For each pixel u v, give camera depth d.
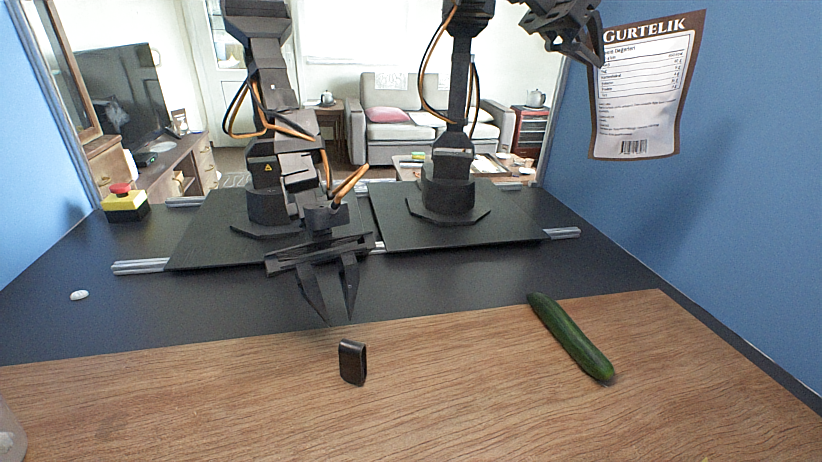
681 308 0.690
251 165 0.788
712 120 0.652
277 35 0.585
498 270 0.775
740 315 0.631
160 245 0.805
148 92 2.480
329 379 0.523
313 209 0.421
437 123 3.716
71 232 0.837
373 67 4.208
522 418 0.483
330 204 0.418
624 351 0.592
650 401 0.513
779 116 0.556
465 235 0.844
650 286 0.748
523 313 0.660
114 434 0.444
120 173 1.744
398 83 4.040
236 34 0.576
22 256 0.709
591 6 0.439
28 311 0.617
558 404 0.504
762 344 0.602
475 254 0.826
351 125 3.510
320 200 0.508
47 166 0.791
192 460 0.422
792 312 0.559
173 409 0.474
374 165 3.985
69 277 0.698
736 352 0.600
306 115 0.545
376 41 4.020
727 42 0.619
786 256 0.561
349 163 4.008
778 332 0.578
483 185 1.110
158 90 2.626
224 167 3.753
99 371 0.519
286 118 0.529
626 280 0.763
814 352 0.536
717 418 0.495
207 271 0.732
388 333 0.605
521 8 4.192
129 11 2.782
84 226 0.862
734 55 0.610
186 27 3.704
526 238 0.843
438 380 0.529
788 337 0.566
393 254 0.812
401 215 0.917
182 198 0.967
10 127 0.705
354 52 3.988
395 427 0.466
